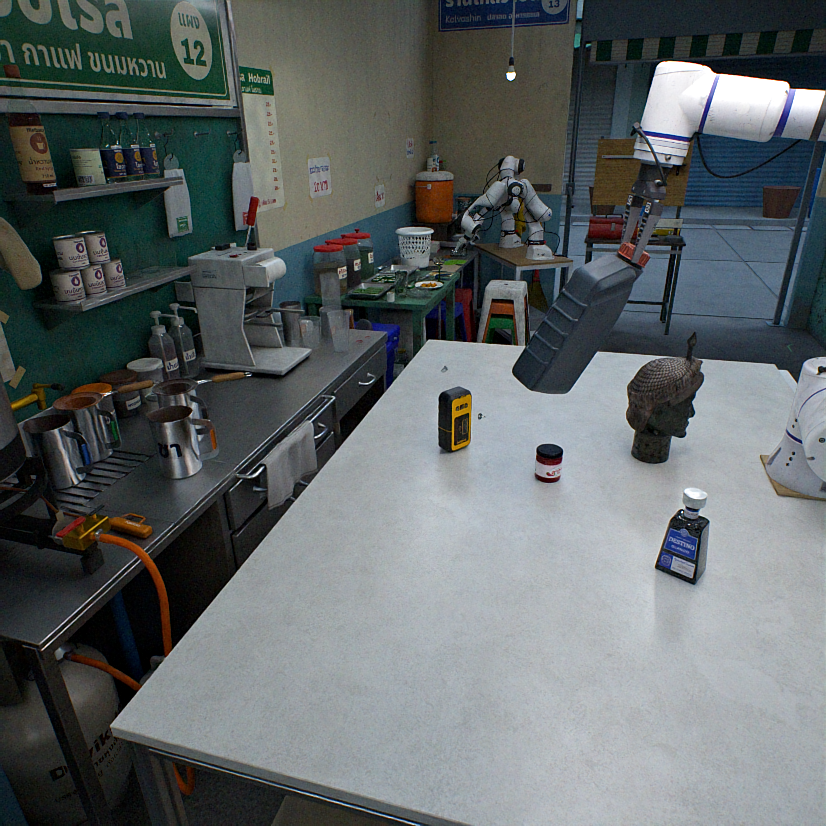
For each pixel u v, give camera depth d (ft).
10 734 4.602
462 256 15.990
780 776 2.718
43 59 5.359
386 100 14.642
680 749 2.843
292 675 3.268
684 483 4.943
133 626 6.399
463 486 4.959
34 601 3.901
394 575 3.985
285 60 10.095
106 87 6.047
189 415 5.128
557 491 4.867
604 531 4.378
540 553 4.165
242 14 8.842
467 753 2.843
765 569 3.976
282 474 5.843
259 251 7.350
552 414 6.167
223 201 8.138
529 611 3.669
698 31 15.738
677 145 3.823
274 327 7.949
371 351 8.404
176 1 6.848
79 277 5.525
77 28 5.656
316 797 2.830
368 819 4.627
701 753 2.823
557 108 17.417
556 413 6.187
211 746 2.898
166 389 5.772
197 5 7.187
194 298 7.308
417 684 3.201
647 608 3.675
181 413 5.347
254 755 2.853
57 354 5.873
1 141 5.109
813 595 3.751
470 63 17.592
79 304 5.464
